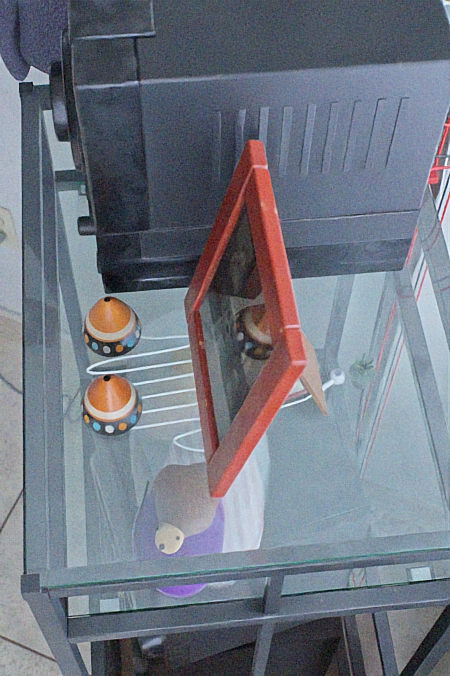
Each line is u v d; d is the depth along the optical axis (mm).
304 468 1075
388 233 863
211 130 735
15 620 1799
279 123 736
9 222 1729
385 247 880
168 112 715
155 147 744
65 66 767
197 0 730
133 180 771
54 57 1123
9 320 2028
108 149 739
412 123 751
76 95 692
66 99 768
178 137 737
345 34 714
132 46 704
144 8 718
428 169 798
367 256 889
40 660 1763
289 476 1070
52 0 1061
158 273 877
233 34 712
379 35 714
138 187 778
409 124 752
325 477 1070
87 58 697
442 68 706
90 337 862
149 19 712
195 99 707
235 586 1096
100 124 716
